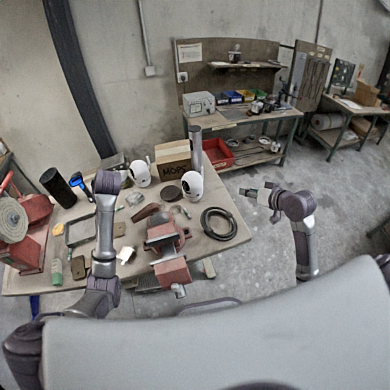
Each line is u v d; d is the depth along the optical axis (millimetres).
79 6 661
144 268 548
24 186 1517
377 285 82
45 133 1264
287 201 402
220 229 635
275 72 1477
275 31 1217
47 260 549
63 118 1256
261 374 63
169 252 519
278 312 87
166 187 758
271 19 1114
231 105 1474
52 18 573
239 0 946
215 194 742
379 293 77
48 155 1429
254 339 78
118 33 944
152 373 66
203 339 81
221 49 1224
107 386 57
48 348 66
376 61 1610
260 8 1020
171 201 730
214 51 1225
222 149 1828
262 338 78
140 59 1166
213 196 736
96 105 1252
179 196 743
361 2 845
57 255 567
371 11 916
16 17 456
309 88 1471
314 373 56
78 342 74
